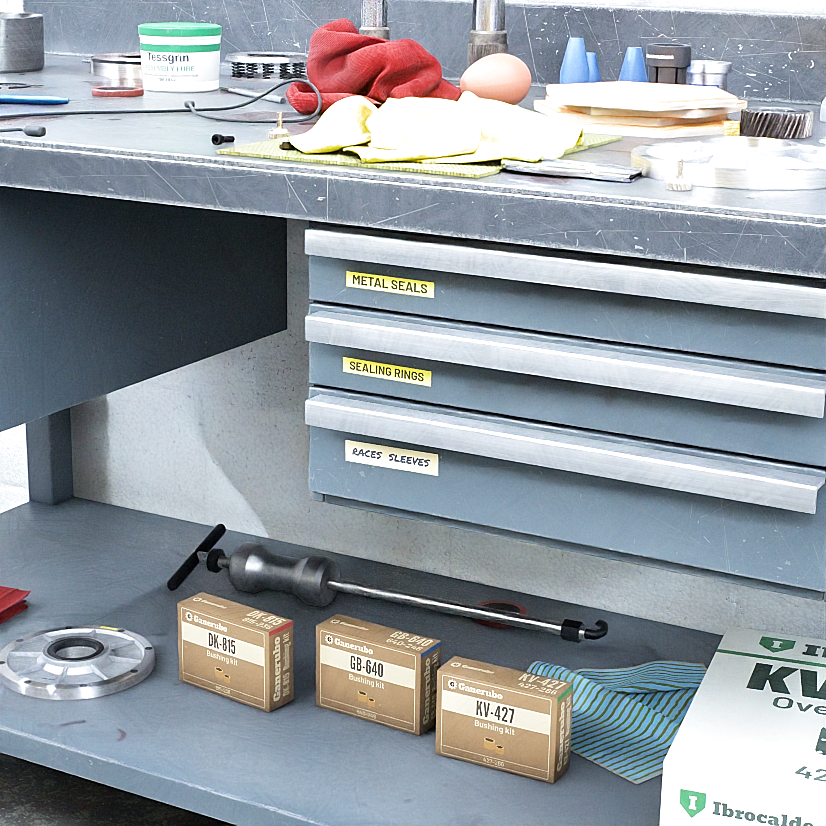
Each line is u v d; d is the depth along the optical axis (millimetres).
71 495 2639
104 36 2435
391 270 1458
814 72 1969
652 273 1319
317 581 2213
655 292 1322
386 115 1457
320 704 1955
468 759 1833
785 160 1402
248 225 2094
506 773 1815
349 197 1422
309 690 2001
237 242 2078
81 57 2443
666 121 1677
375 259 1434
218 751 1852
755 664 1729
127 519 2550
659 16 2041
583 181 1378
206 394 2511
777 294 1275
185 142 1570
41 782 2233
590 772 1820
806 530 1334
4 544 2442
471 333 1429
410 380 1473
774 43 1983
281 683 1947
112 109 1818
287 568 2242
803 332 1298
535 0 2122
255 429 2481
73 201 1802
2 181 1597
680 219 1289
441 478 1482
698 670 2064
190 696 1980
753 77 2004
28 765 2277
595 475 1384
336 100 1769
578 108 1701
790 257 1255
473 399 1449
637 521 1402
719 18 2007
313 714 1941
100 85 2058
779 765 1524
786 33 1974
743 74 2009
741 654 1753
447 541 2370
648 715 1909
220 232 2044
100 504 2612
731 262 1277
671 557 1395
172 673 2039
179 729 1900
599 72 1997
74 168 1553
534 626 2114
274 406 2458
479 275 1392
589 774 1815
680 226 1290
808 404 1284
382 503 1518
